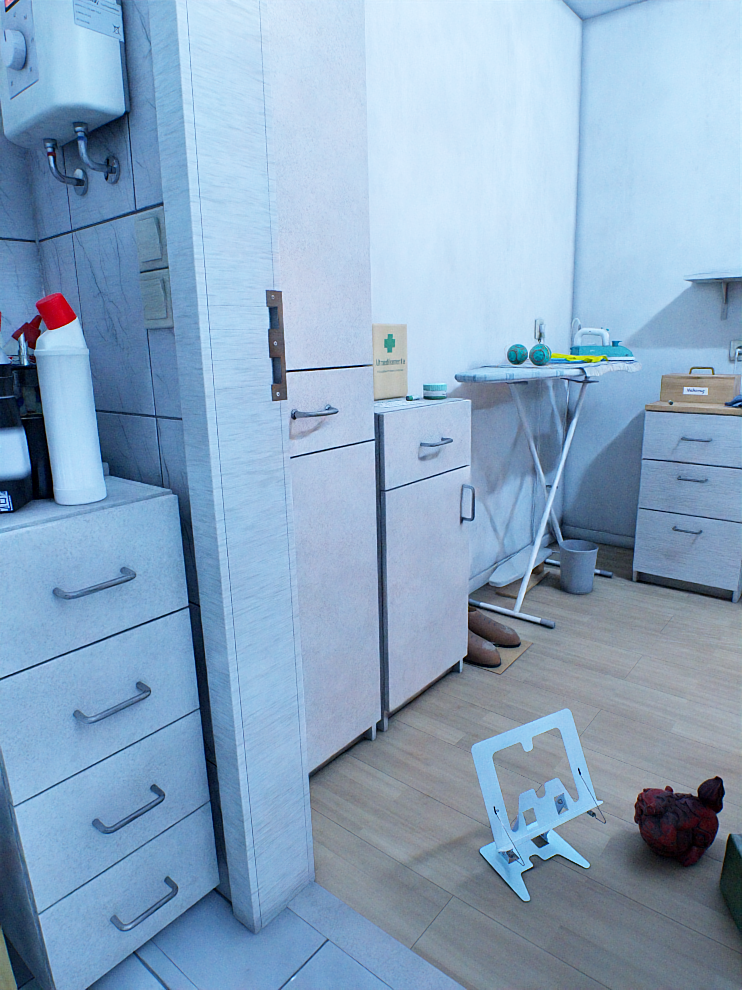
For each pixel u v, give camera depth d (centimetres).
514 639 206.9
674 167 257.9
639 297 277.5
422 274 201.8
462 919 109.5
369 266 132.9
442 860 122.7
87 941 90.5
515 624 225.1
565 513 321.1
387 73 176.1
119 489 95.3
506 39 222.4
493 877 118.3
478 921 109.0
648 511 250.1
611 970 99.2
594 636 214.3
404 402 165.2
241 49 81.6
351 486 138.0
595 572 269.6
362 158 126.8
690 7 241.8
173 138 78.7
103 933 92.5
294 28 108.8
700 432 231.9
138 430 101.0
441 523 169.4
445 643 179.9
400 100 182.1
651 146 261.7
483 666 195.6
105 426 107.8
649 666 193.6
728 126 242.5
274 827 107.5
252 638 97.7
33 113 84.3
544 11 241.2
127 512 87.1
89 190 96.6
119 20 81.9
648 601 241.3
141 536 89.3
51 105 81.0
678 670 190.6
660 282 270.7
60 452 84.3
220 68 79.6
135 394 99.4
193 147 78.3
